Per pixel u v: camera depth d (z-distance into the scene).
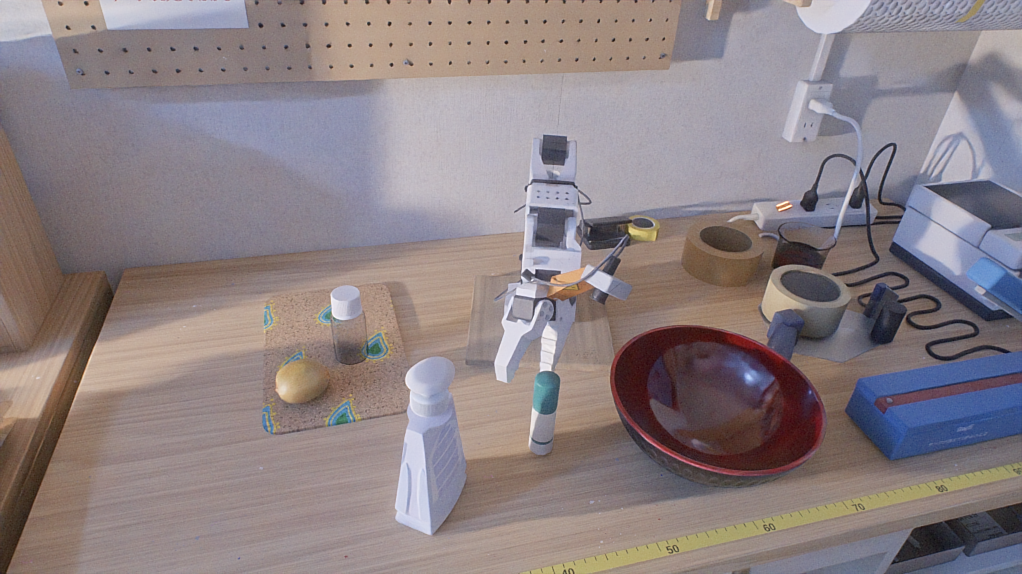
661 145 1.030
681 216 1.121
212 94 0.818
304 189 0.918
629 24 0.878
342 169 0.916
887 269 1.004
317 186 0.921
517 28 0.843
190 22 0.743
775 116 1.055
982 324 0.896
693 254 0.949
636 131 1.004
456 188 0.979
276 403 0.707
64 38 0.721
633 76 0.952
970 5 0.745
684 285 0.941
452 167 0.958
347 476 0.637
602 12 0.860
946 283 0.948
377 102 0.877
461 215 1.007
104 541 0.568
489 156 0.964
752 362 0.705
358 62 0.815
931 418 0.663
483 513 0.609
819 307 0.819
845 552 0.685
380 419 0.700
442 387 0.521
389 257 0.966
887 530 0.634
